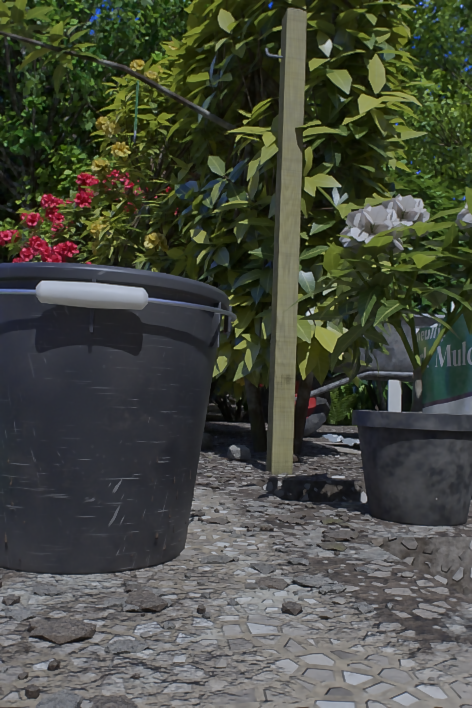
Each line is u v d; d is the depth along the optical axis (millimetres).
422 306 5090
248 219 1572
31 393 527
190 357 580
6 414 535
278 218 1426
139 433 545
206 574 550
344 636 414
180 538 604
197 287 569
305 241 1630
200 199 1837
